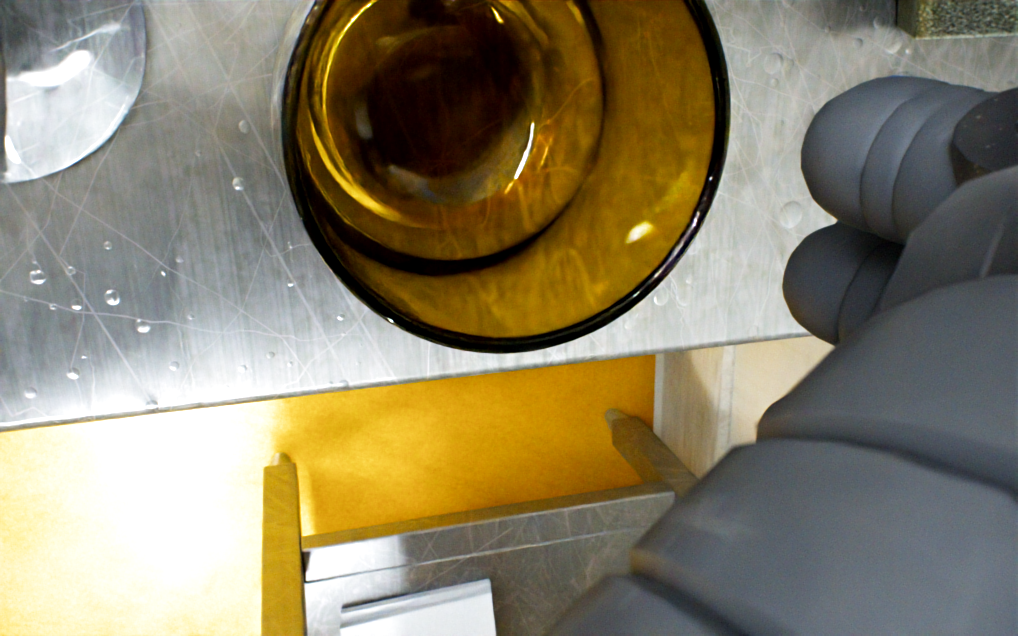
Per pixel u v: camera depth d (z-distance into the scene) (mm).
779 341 987
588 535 1018
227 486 1167
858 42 246
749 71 241
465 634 992
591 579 1039
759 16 236
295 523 984
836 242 134
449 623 982
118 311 222
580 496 1020
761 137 248
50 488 1110
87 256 215
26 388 222
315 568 944
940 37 221
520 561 1006
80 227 213
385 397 1179
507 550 997
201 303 226
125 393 229
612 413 1254
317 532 1222
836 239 135
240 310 229
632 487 1037
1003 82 261
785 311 270
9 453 1083
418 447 1216
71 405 227
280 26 209
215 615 1227
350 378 243
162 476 1140
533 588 1023
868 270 129
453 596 986
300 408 1155
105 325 222
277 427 1156
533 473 1276
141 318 224
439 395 1197
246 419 1142
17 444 1081
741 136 247
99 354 224
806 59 244
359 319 237
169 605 1204
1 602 1144
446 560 981
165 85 207
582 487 1304
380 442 1199
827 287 133
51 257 214
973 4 213
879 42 247
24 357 220
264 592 867
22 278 214
